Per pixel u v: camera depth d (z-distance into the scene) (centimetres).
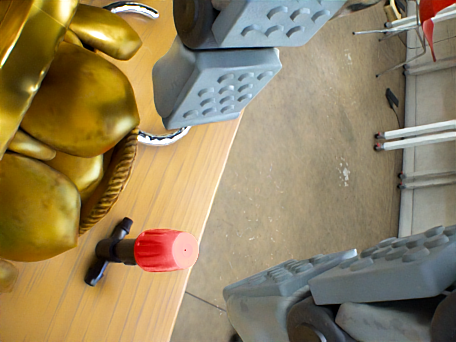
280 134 170.2
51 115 6.3
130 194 16.4
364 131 259.6
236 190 140.6
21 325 11.8
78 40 7.2
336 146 218.2
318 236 188.3
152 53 18.2
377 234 257.8
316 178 193.5
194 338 114.3
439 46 385.3
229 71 6.4
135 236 16.3
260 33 5.6
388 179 291.4
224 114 8.2
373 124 277.3
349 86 247.0
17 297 11.9
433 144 325.9
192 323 114.6
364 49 283.5
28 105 5.1
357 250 226.4
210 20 5.5
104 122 6.8
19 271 12.1
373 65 296.7
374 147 269.1
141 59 17.6
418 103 359.0
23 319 11.9
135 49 8.6
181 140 19.3
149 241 12.5
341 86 235.6
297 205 175.2
